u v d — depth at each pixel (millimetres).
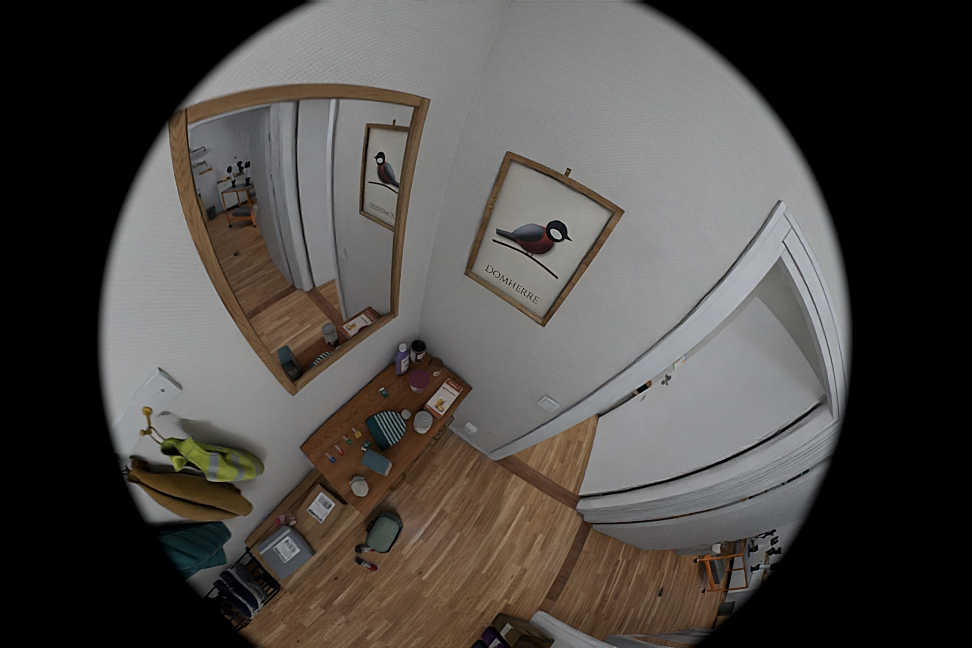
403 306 890
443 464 1565
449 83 307
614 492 1423
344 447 772
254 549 450
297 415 623
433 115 365
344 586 736
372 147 319
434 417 987
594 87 244
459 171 561
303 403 629
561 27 147
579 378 768
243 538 450
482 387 1149
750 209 187
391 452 829
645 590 926
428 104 312
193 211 108
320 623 435
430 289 938
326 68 124
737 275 278
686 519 705
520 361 890
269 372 433
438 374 1100
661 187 316
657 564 1138
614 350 627
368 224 464
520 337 819
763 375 543
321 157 252
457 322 964
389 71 201
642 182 337
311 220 326
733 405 698
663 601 759
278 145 171
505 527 1348
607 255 491
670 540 907
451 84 313
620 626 652
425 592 883
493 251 670
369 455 662
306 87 124
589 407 801
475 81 341
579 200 447
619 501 1170
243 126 100
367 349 838
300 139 194
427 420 864
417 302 974
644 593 900
